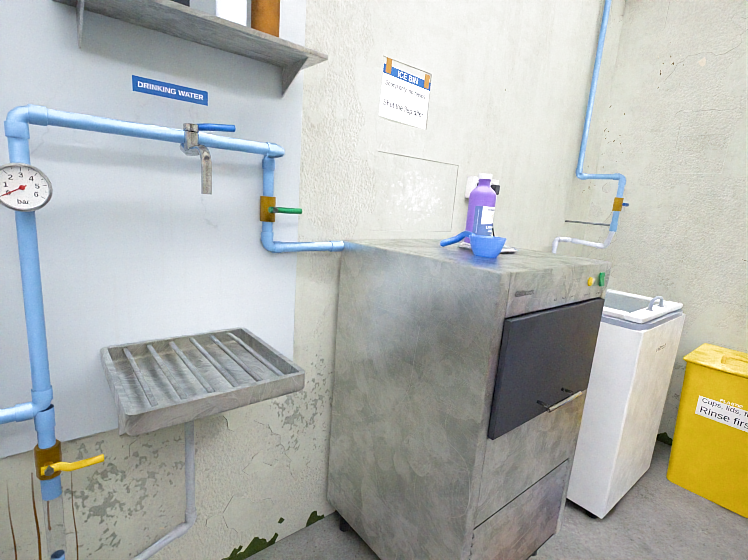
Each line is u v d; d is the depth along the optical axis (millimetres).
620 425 1399
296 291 1177
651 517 1554
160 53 840
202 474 1106
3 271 752
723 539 1471
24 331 790
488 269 823
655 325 1405
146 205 879
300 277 1176
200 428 1075
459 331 886
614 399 1408
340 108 1148
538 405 995
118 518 988
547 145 1877
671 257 2007
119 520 990
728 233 1835
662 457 1956
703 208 1897
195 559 1145
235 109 956
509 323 832
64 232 798
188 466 960
